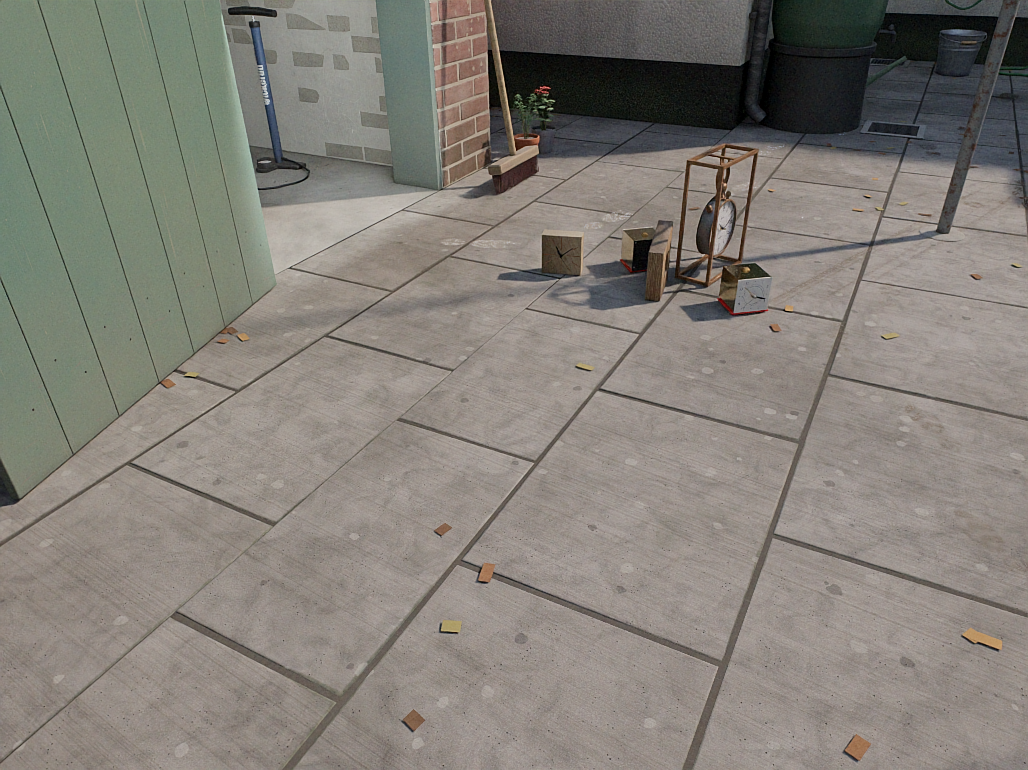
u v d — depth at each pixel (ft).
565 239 7.299
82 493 4.745
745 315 6.694
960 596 3.931
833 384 5.701
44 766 3.206
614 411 5.424
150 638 3.772
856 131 12.164
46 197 4.593
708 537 4.317
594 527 4.401
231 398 5.648
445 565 4.163
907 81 15.651
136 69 5.208
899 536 4.306
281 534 4.392
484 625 3.813
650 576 4.069
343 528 4.426
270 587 4.045
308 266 7.774
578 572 4.102
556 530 4.385
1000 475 4.757
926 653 3.626
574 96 13.322
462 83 9.737
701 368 5.920
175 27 5.544
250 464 4.958
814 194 9.514
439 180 9.822
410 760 3.207
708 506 4.542
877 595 3.939
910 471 4.804
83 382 5.041
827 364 5.957
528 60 13.402
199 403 5.596
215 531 4.421
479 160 10.562
